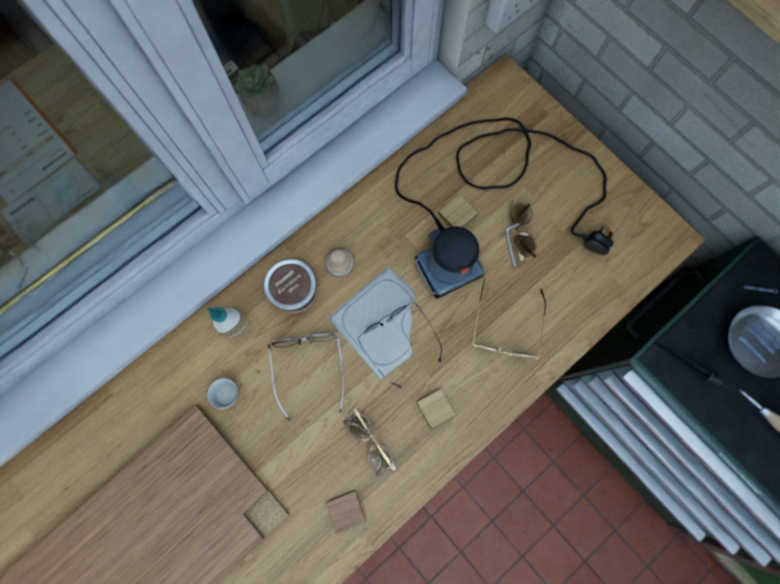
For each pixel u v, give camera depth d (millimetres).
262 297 1108
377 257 1128
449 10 1016
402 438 1041
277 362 1077
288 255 1129
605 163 1176
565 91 1370
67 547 981
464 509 1835
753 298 1145
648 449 1412
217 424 1049
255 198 1086
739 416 1087
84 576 969
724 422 1085
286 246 1134
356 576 1787
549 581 1781
